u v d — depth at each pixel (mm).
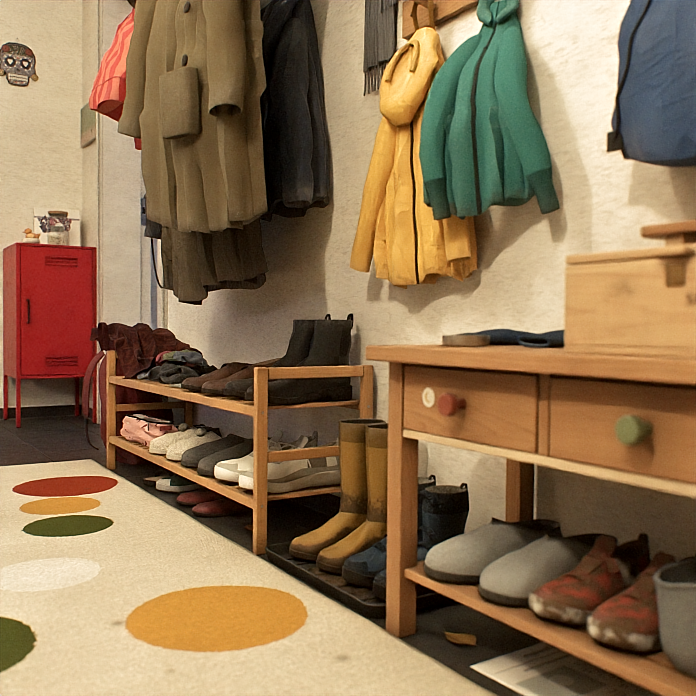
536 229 1396
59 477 2438
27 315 3610
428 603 1342
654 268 836
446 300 1608
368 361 1852
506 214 1459
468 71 1377
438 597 1352
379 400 1814
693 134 1019
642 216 1210
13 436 3341
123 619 1273
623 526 1244
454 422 1102
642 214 1210
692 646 828
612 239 1257
